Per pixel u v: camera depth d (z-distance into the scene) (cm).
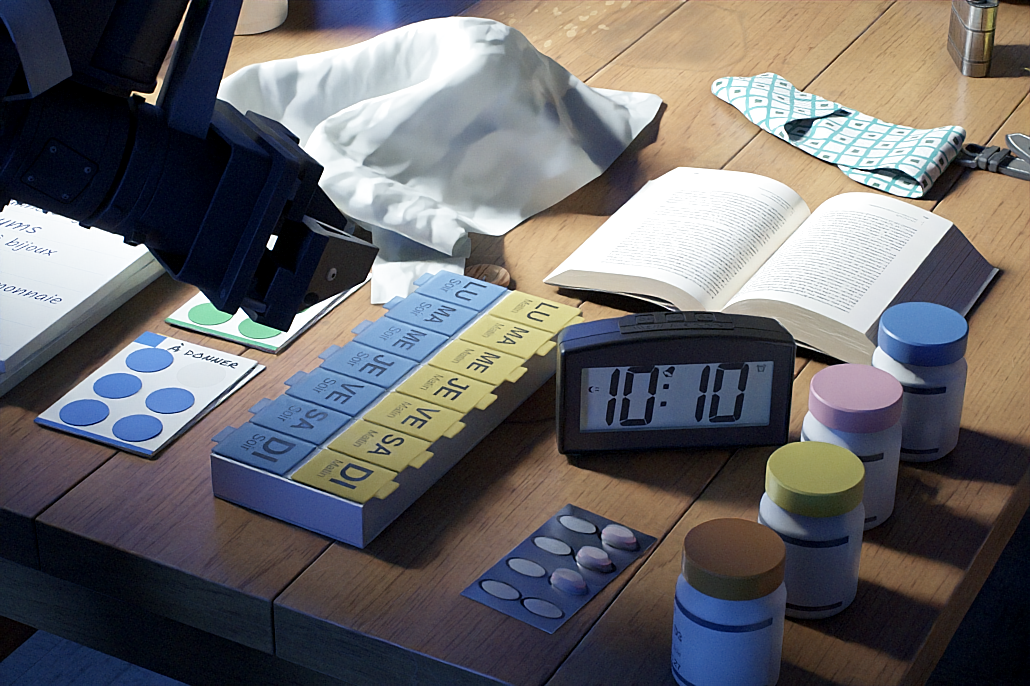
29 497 105.5
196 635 111.3
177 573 100.9
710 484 107.1
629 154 138.9
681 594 91.6
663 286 119.4
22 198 90.1
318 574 100.5
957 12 150.8
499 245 128.2
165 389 113.4
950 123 143.5
